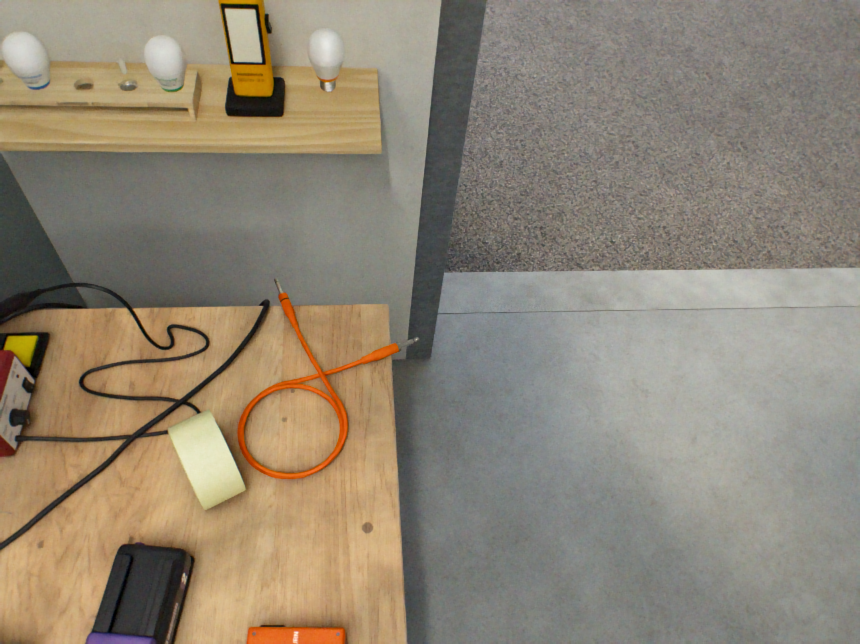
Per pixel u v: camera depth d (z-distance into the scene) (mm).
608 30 3076
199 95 1115
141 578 731
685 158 2625
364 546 813
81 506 813
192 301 1713
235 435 879
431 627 1609
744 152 2673
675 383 2046
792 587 1730
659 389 2030
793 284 2303
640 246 2348
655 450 1916
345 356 959
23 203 1377
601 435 1929
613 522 1788
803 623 1682
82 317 961
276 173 1388
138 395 900
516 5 3131
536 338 2098
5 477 825
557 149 2596
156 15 1096
